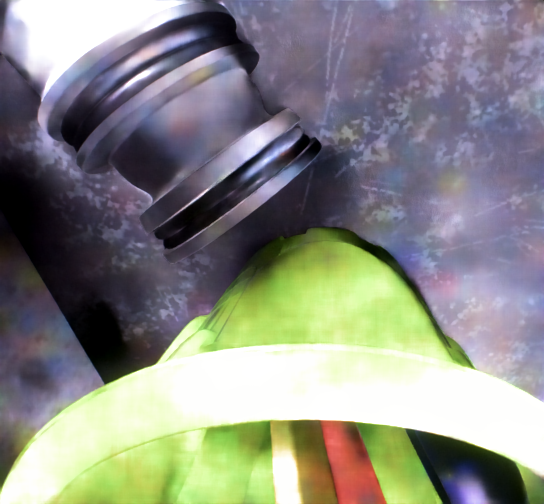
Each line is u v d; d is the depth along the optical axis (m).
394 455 0.189
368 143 0.197
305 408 0.062
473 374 0.072
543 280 0.232
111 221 0.213
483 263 0.226
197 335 0.115
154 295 0.232
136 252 0.220
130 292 0.231
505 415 0.067
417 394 0.064
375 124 0.193
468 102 0.190
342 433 0.139
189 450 0.167
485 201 0.211
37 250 0.219
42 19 0.101
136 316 0.238
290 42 0.178
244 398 0.062
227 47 0.118
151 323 0.241
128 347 0.248
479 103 0.190
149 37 0.106
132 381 0.070
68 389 0.186
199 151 0.122
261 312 0.107
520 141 0.198
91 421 0.067
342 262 0.142
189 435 0.172
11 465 0.150
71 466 0.067
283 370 0.065
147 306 0.236
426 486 0.166
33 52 0.105
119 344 0.247
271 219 0.213
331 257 0.146
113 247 0.219
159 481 0.148
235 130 0.127
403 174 0.204
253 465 0.188
